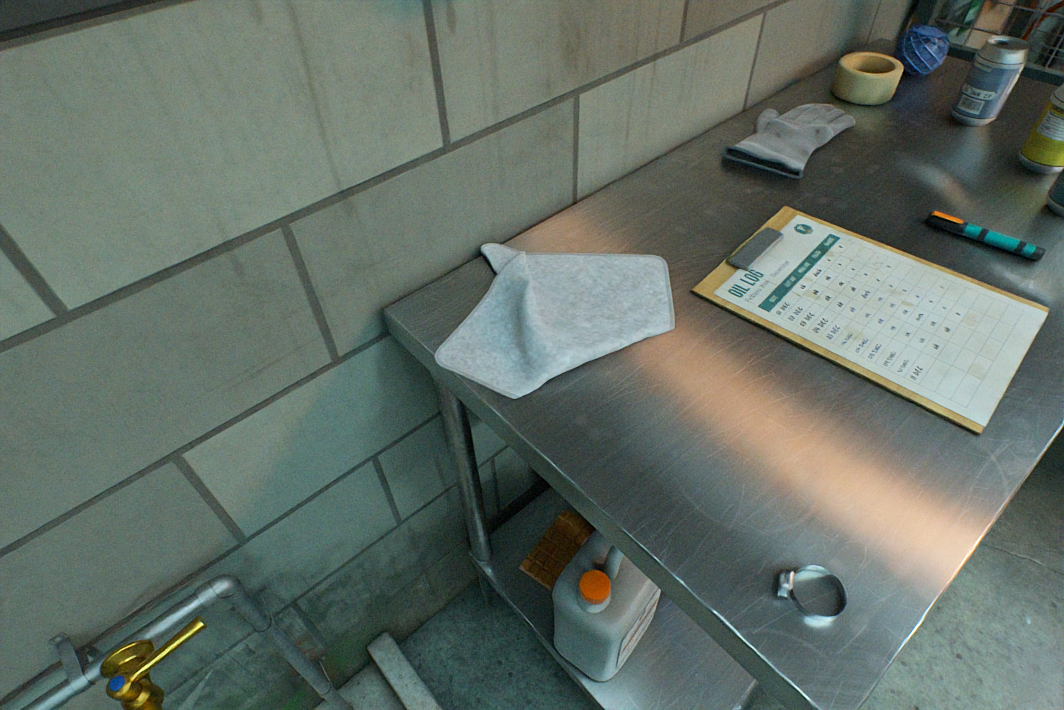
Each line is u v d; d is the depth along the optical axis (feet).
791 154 3.028
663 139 3.130
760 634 1.566
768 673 1.538
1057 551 4.582
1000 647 4.153
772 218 2.728
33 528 1.998
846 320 2.284
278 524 2.779
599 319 2.324
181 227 1.793
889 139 3.171
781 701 1.561
